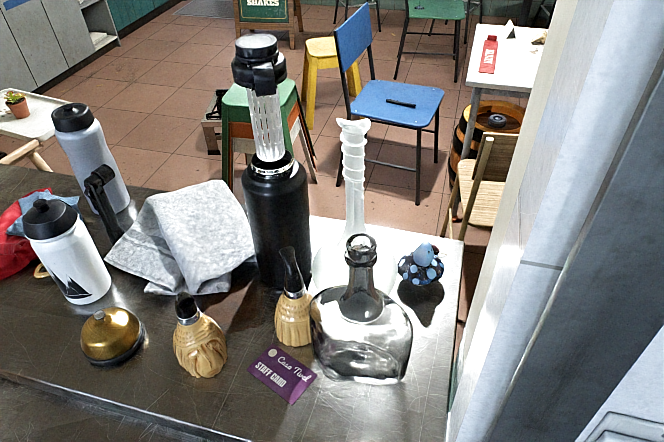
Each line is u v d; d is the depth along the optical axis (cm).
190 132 296.5
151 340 69.1
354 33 211.5
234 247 78.2
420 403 60.8
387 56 376.2
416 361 65.4
